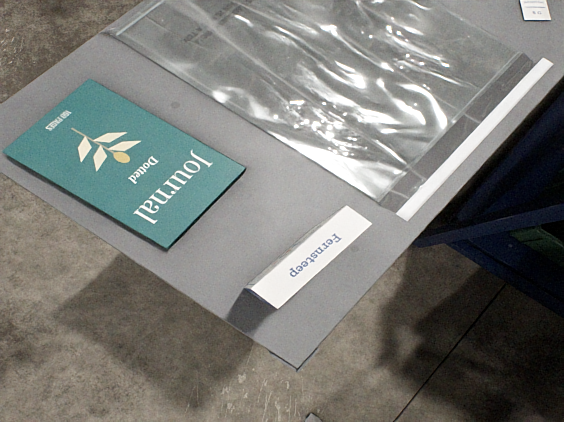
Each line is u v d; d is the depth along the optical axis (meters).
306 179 0.500
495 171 1.382
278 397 1.367
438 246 1.534
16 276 1.385
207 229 0.476
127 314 1.387
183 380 1.355
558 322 1.506
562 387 1.453
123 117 0.483
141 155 0.475
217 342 1.391
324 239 0.322
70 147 0.470
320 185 0.500
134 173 0.469
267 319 0.459
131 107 0.487
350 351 1.421
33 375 1.321
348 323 1.442
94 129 0.477
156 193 0.466
